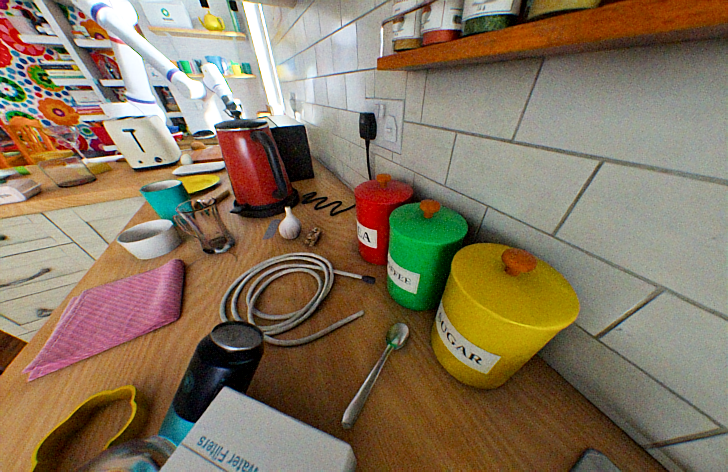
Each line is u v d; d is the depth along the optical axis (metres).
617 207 0.163
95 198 0.714
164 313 0.303
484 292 0.171
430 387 0.236
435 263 0.251
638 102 0.140
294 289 0.353
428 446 0.197
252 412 0.153
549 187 0.198
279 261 0.406
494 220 0.260
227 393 0.163
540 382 0.238
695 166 0.128
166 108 2.472
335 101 0.591
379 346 0.273
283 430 0.145
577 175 0.178
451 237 0.237
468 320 0.184
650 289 0.160
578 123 0.168
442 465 0.187
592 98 0.158
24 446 0.201
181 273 0.375
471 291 0.174
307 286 0.358
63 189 0.729
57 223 0.730
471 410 0.218
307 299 0.336
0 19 1.844
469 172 0.271
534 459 0.189
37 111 2.176
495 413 0.216
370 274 0.379
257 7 1.719
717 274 0.133
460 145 0.271
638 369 0.180
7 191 0.628
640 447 0.195
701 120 0.122
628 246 0.164
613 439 0.199
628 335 0.179
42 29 1.846
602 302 0.188
